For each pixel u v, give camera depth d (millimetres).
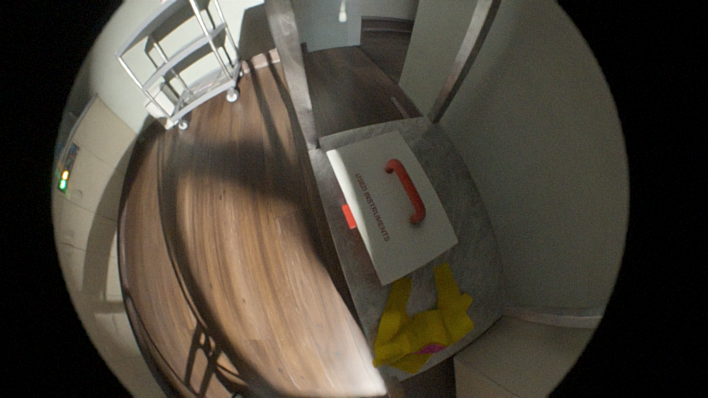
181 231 566
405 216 294
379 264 268
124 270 415
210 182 646
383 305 314
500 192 352
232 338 416
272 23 129
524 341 130
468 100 364
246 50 802
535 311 138
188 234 562
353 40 998
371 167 328
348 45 1039
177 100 744
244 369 359
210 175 659
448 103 390
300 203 605
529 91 154
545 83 99
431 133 463
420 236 281
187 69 658
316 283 511
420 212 251
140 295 397
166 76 573
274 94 825
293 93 260
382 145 346
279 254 544
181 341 354
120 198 546
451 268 332
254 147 697
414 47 457
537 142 186
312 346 427
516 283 283
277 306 480
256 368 370
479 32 151
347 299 491
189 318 420
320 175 419
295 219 585
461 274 324
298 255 543
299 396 322
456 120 452
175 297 448
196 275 501
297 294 497
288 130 721
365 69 893
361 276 338
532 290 207
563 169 124
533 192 230
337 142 452
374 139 351
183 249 537
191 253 533
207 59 696
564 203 130
